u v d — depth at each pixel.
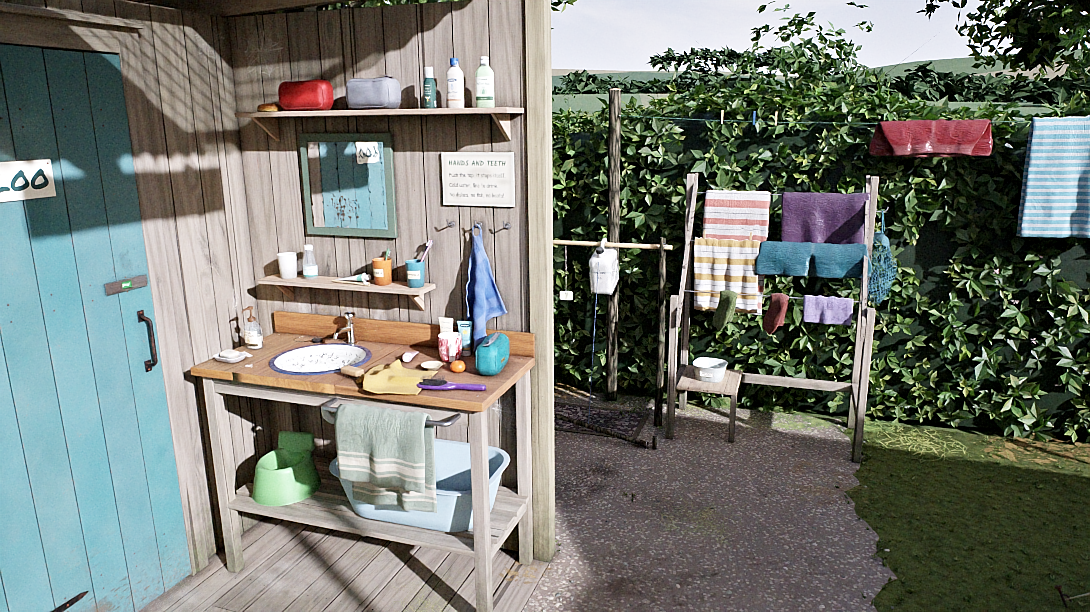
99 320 2.371
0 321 2.069
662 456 3.820
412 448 2.306
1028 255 3.756
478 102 2.472
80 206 2.279
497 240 2.675
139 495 2.567
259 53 2.812
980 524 3.140
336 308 2.972
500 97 2.548
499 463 2.764
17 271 2.106
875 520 3.184
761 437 4.034
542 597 2.697
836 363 4.288
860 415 3.661
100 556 2.431
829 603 2.642
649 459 3.788
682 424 4.218
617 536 3.089
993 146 3.736
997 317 3.931
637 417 4.315
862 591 2.706
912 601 2.645
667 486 3.507
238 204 2.960
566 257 4.682
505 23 2.482
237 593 2.733
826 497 3.385
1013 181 3.784
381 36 2.639
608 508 3.313
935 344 4.071
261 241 3.018
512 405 2.812
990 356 3.986
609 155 4.231
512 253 2.668
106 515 2.444
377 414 2.343
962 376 4.069
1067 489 3.422
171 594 2.727
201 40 2.718
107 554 2.457
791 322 4.262
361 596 2.710
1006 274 3.870
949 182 3.837
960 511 3.247
